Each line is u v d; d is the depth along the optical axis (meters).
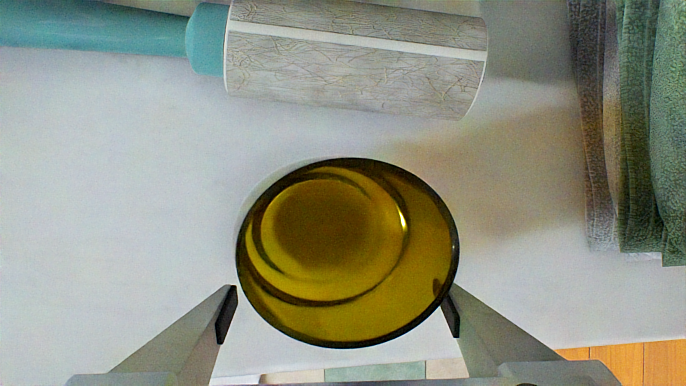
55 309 0.251
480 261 0.288
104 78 0.249
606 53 0.265
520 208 0.290
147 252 0.257
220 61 0.222
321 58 0.214
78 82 0.247
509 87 0.285
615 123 0.262
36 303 0.250
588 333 0.303
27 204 0.246
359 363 0.281
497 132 0.285
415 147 0.278
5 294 0.247
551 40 0.288
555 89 0.290
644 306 0.308
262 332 0.270
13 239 0.246
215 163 0.260
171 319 0.261
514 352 0.150
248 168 0.263
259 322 0.269
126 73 0.251
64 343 0.253
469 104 0.227
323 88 0.222
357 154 0.273
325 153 0.270
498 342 0.157
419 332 0.285
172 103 0.255
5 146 0.243
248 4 0.211
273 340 0.271
